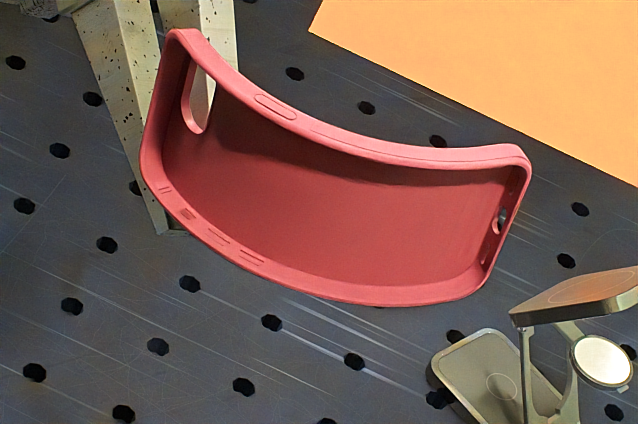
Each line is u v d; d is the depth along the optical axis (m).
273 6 1.201
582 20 1.308
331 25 1.207
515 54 1.253
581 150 1.206
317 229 0.700
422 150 0.669
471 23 1.261
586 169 1.194
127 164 1.057
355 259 0.709
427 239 0.708
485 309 1.074
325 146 0.674
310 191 0.689
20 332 0.947
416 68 1.206
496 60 1.242
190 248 1.028
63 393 0.930
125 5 0.762
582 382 1.060
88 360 0.950
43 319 0.958
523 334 0.967
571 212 1.160
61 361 0.943
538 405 1.022
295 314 1.020
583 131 1.220
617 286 0.928
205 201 0.720
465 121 1.186
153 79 0.761
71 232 1.006
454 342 1.061
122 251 1.009
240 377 0.976
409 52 1.216
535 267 1.113
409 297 0.720
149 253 1.015
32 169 1.029
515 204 0.698
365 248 0.705
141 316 0.982
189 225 0.719
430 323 1.051
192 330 0.987
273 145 0.684
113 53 0.757
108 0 0.759
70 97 1.079
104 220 1.021
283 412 0.970
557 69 1.258
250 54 1.160
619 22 1.322
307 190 0.690
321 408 0.980
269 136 0.682
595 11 1.321
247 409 0.963
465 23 1.258
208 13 0.733
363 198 0.687
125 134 0.752
